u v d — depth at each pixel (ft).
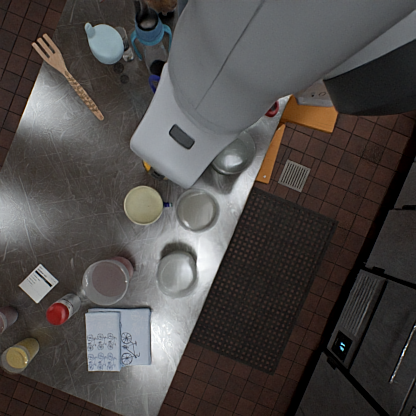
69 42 1.596
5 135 4.547
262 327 4.616
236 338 4.623
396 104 0.364
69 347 1.649
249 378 4.660
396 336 3.083
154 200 1.585
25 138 1.613
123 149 1.613
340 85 0.407
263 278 4.610
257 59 0.222
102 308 1.627
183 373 4.672
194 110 0.376
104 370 1.590
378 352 3.226
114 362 1.589
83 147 1.614
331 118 2.225
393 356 3.022
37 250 1.632
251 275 4.590
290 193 4.566
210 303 4.607
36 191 1.622
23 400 4.680
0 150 4.556
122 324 1.621
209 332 4.627
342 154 4.557
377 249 4.034
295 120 2.226
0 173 1.619
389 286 3.450
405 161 4.546
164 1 1.408
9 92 4.525
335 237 4.587
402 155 4.543
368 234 4.584
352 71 0.366
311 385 4.119
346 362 3.702
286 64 0.219
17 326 1.646
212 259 1.632
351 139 4.538
